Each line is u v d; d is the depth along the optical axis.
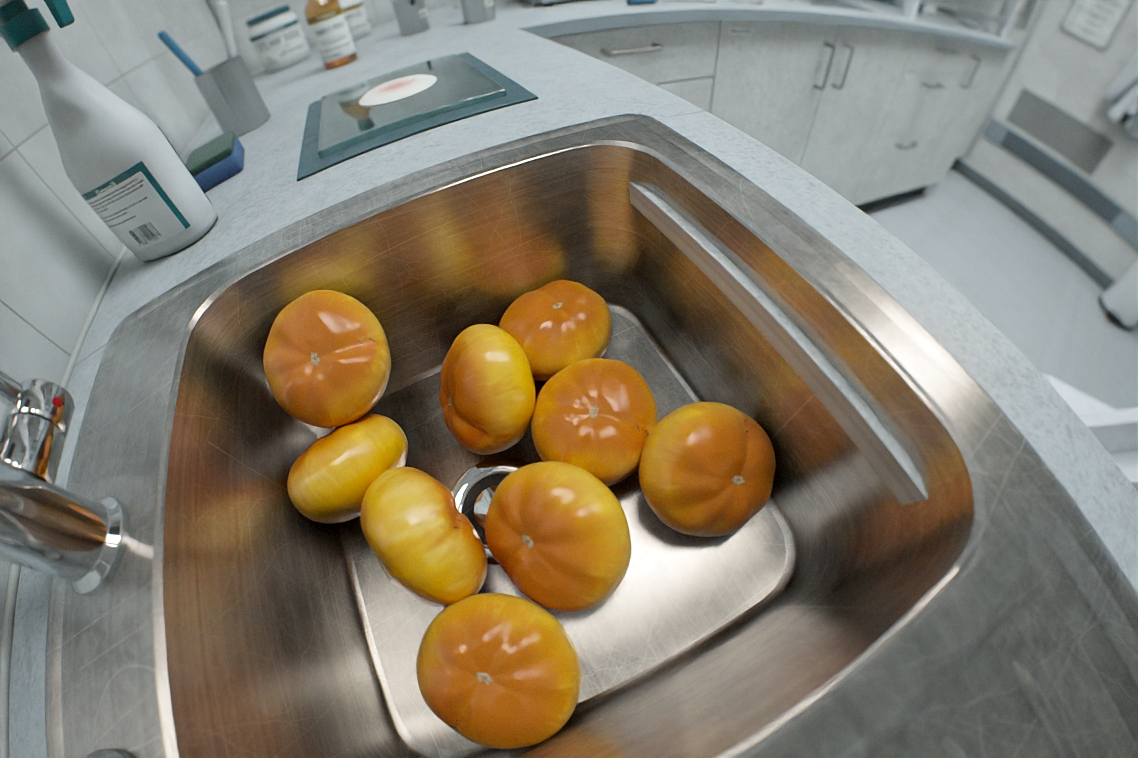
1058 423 0.148
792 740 0.100
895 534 0.183
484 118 0.343
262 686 0.159
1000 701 0.097
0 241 0.158
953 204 1.782
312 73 0.602
